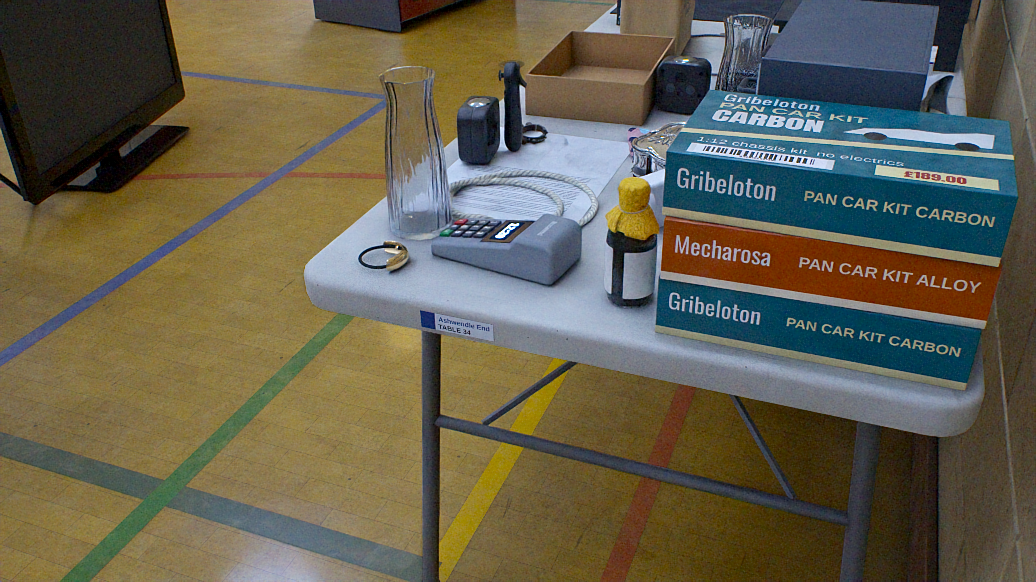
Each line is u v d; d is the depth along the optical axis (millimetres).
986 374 1332
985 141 877
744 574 1640
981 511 1184
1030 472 969
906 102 979
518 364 2208
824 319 895
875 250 844
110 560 1701
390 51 4493
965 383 873
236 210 2979
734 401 1304
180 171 3265
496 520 1766
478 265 1099
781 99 991
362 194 3065
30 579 1666
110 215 2966
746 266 897
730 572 1644
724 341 949
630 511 1778
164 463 1928
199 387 2155
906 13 1164
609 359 985
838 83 998
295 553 1705
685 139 899
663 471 1276
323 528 1756
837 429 1977
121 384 2172
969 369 865
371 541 1725
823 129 913
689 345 954
